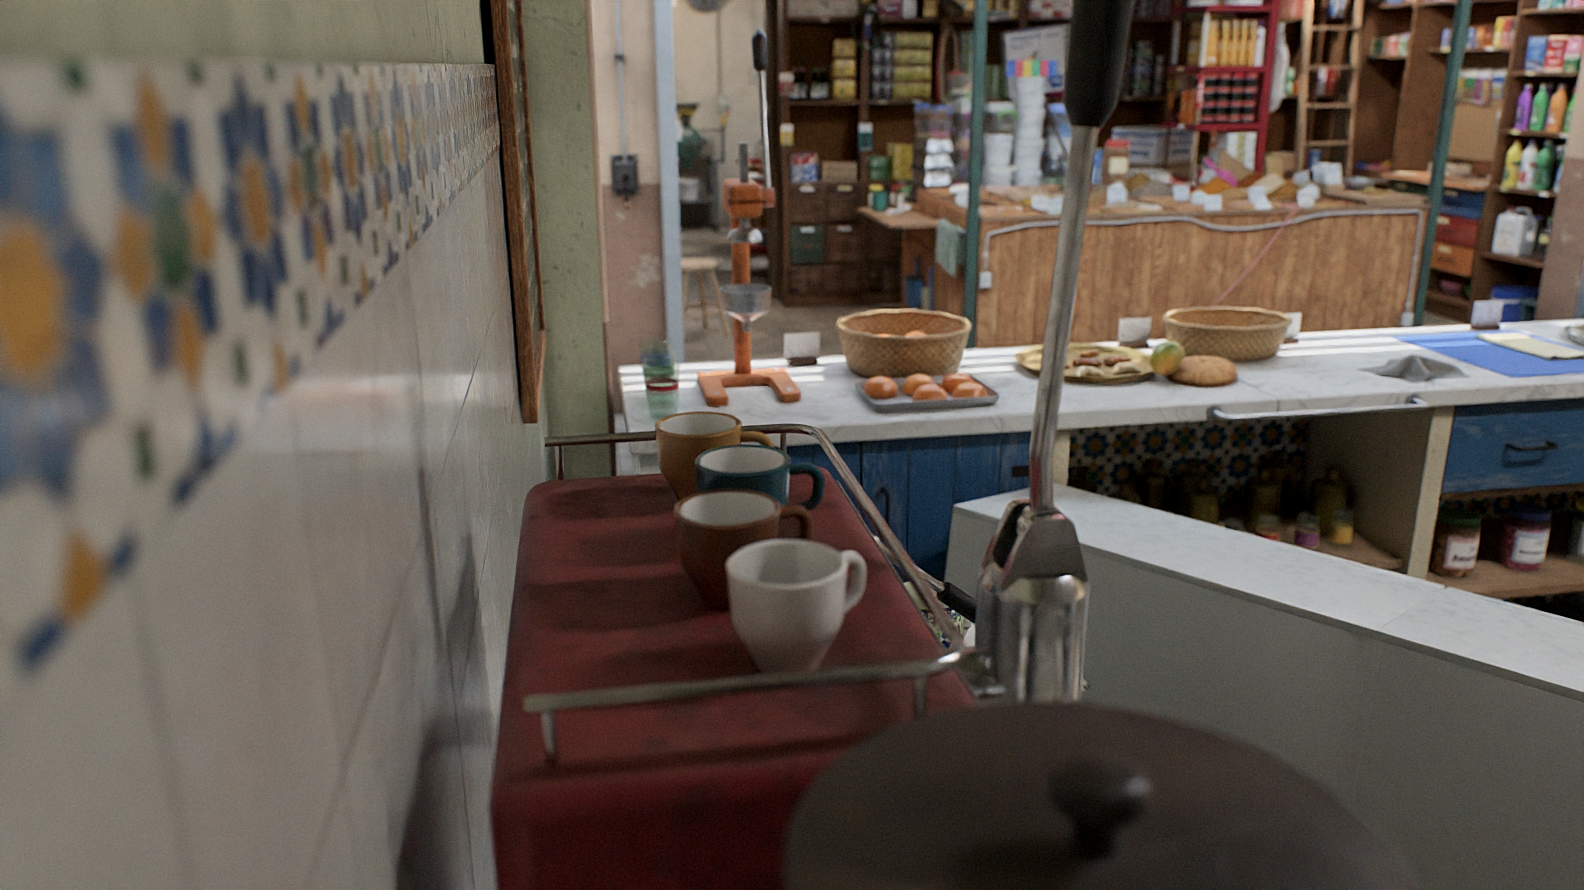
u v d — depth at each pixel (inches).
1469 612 73.58
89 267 9.19
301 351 15.78
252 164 13.96
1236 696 74.99
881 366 103.93
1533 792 63.97
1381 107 333.16
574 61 92.48
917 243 271.79
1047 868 12.43
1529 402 104.36
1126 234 233.47
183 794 10.84
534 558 30.03
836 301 325.16
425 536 26.71
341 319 18.46
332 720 16.78
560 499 33.84
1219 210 234.92
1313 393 99.95
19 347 7.99
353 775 17.91
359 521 19.50
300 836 14.73
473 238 42.71
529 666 24.59
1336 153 350.24
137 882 9.70
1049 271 233.03
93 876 8.89
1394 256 244.89
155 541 10.53
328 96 18.49
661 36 203.83
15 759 7.84
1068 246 27.68
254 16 16.25
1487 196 285.51
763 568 24.97
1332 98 333.04
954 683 23.89
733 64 475.36
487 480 42.48
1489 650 66.95
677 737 21.83
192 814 11.04
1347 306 246.51
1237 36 272.51
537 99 92.85
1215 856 12.63
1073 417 95.85
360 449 19.94
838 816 13.48
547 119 93.41
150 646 10.27
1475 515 112.78
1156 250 235.57
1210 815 13.34
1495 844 65.50
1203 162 291.33
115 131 9.87
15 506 7.80
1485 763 65.46
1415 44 308.61
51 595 8.23
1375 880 12.36
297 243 15.92
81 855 8.72
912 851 12.81
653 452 90.72
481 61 56.12
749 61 476.06
